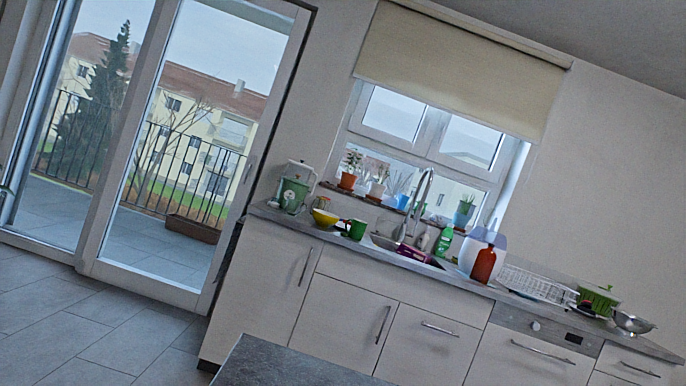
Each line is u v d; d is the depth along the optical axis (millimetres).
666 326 2433
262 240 1755
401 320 1796
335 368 569
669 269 2408
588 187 2361
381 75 2269
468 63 2279
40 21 2318
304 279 1772
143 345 1892
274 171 2312
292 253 1763
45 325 1780
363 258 1772
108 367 1658
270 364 518
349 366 1805
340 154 2484
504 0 1994
